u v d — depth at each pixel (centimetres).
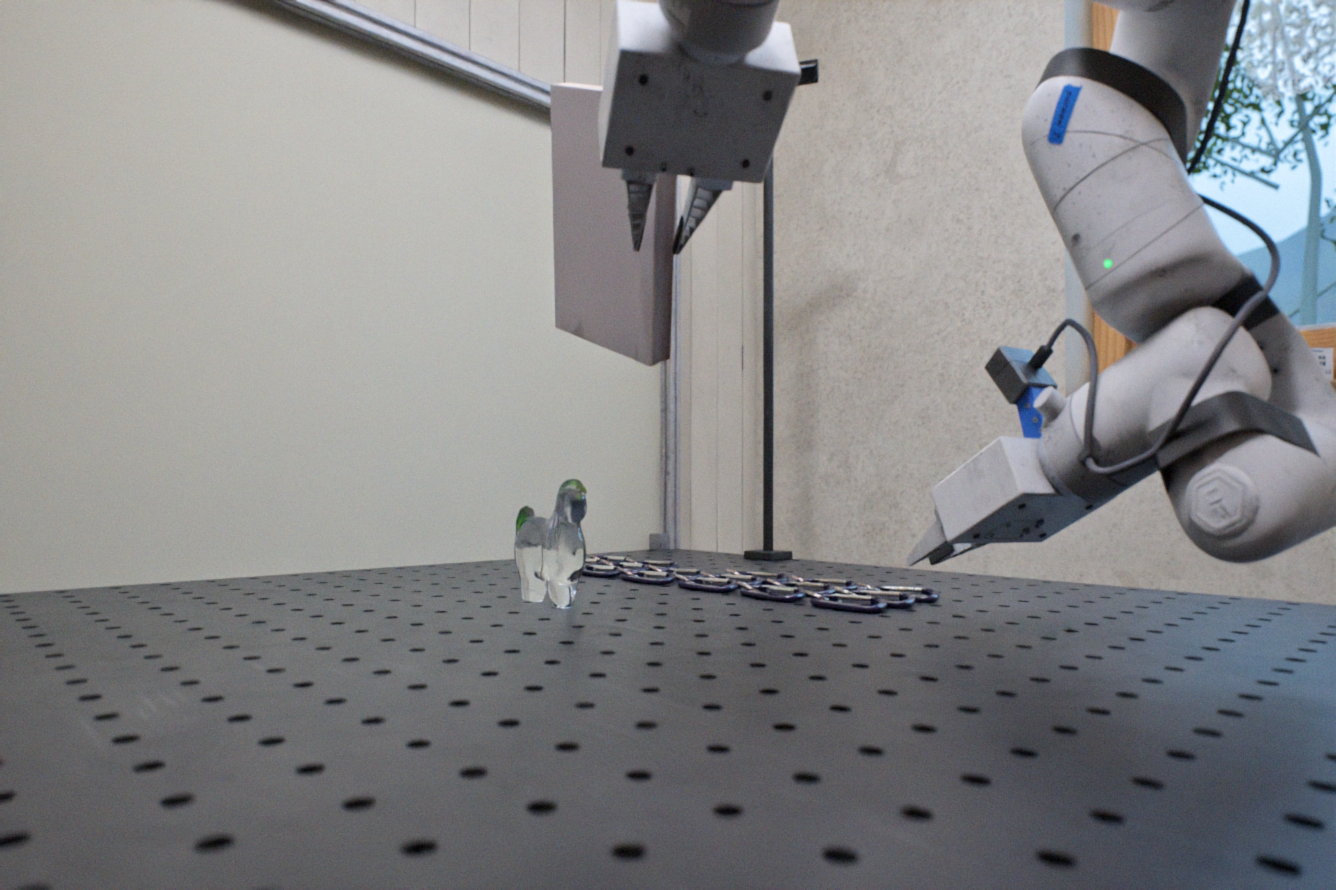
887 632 67.7
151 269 98.1
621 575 104.3
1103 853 26.9
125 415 96.1
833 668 54.2
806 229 181.9
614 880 24.9
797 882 24.8
